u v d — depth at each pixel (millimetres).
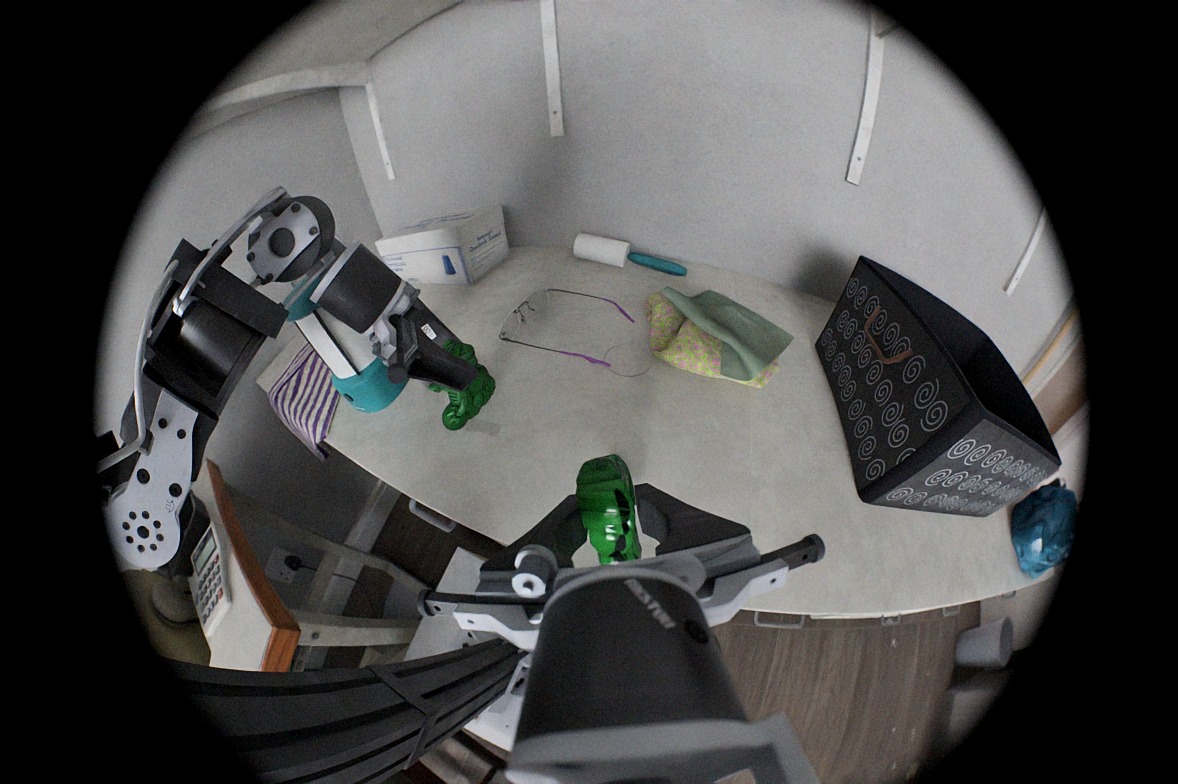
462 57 233
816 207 328
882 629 519
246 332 81
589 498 152
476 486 242
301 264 103
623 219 497
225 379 76
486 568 106
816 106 185
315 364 378
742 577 84
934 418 120
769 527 204
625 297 428
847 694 409
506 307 426
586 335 368
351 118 318
